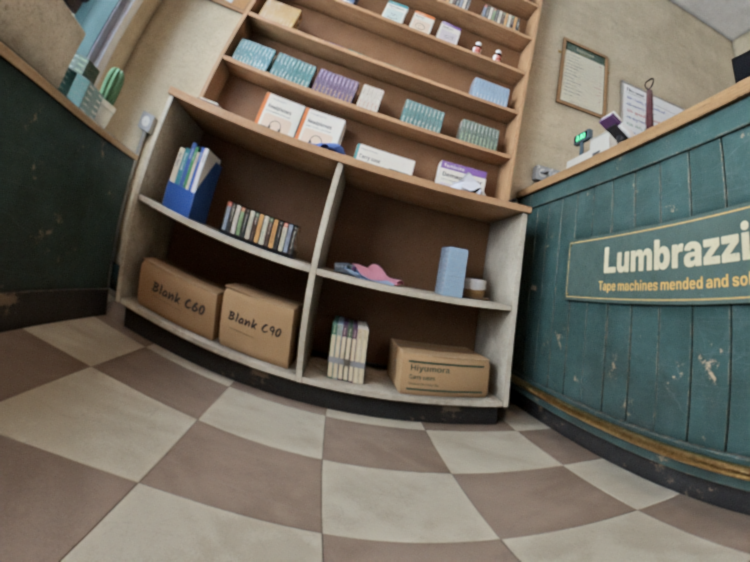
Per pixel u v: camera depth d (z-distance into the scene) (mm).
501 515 412
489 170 1657
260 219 872
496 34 1890
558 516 433
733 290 639
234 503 145
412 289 1096
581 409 838
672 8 3156
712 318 662
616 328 878
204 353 526
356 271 1027
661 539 346
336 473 386
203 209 790
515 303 1139
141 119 764
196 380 415
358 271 1030
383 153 1325
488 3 2024
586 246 1107
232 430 328
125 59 757
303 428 511
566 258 1198
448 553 256
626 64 2500
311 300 806
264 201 1052
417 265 1311
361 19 1481
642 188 1002
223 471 195
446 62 1742
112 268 497
